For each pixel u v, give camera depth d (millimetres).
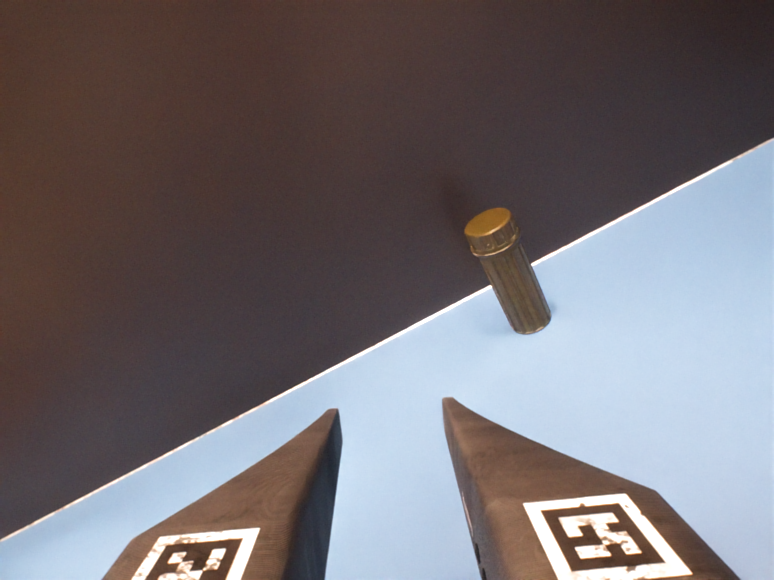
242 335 361
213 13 261
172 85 275
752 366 217
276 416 372
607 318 283
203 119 286
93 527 376
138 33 261
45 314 333
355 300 359
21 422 374
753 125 332
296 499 92
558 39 290
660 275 289
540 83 301
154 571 74
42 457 393
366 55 281
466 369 308
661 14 290
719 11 294
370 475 278
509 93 301
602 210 349
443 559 217
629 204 350
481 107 303
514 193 334
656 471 201
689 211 322
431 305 370
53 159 286
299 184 312
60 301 330
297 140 299
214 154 296
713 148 337
